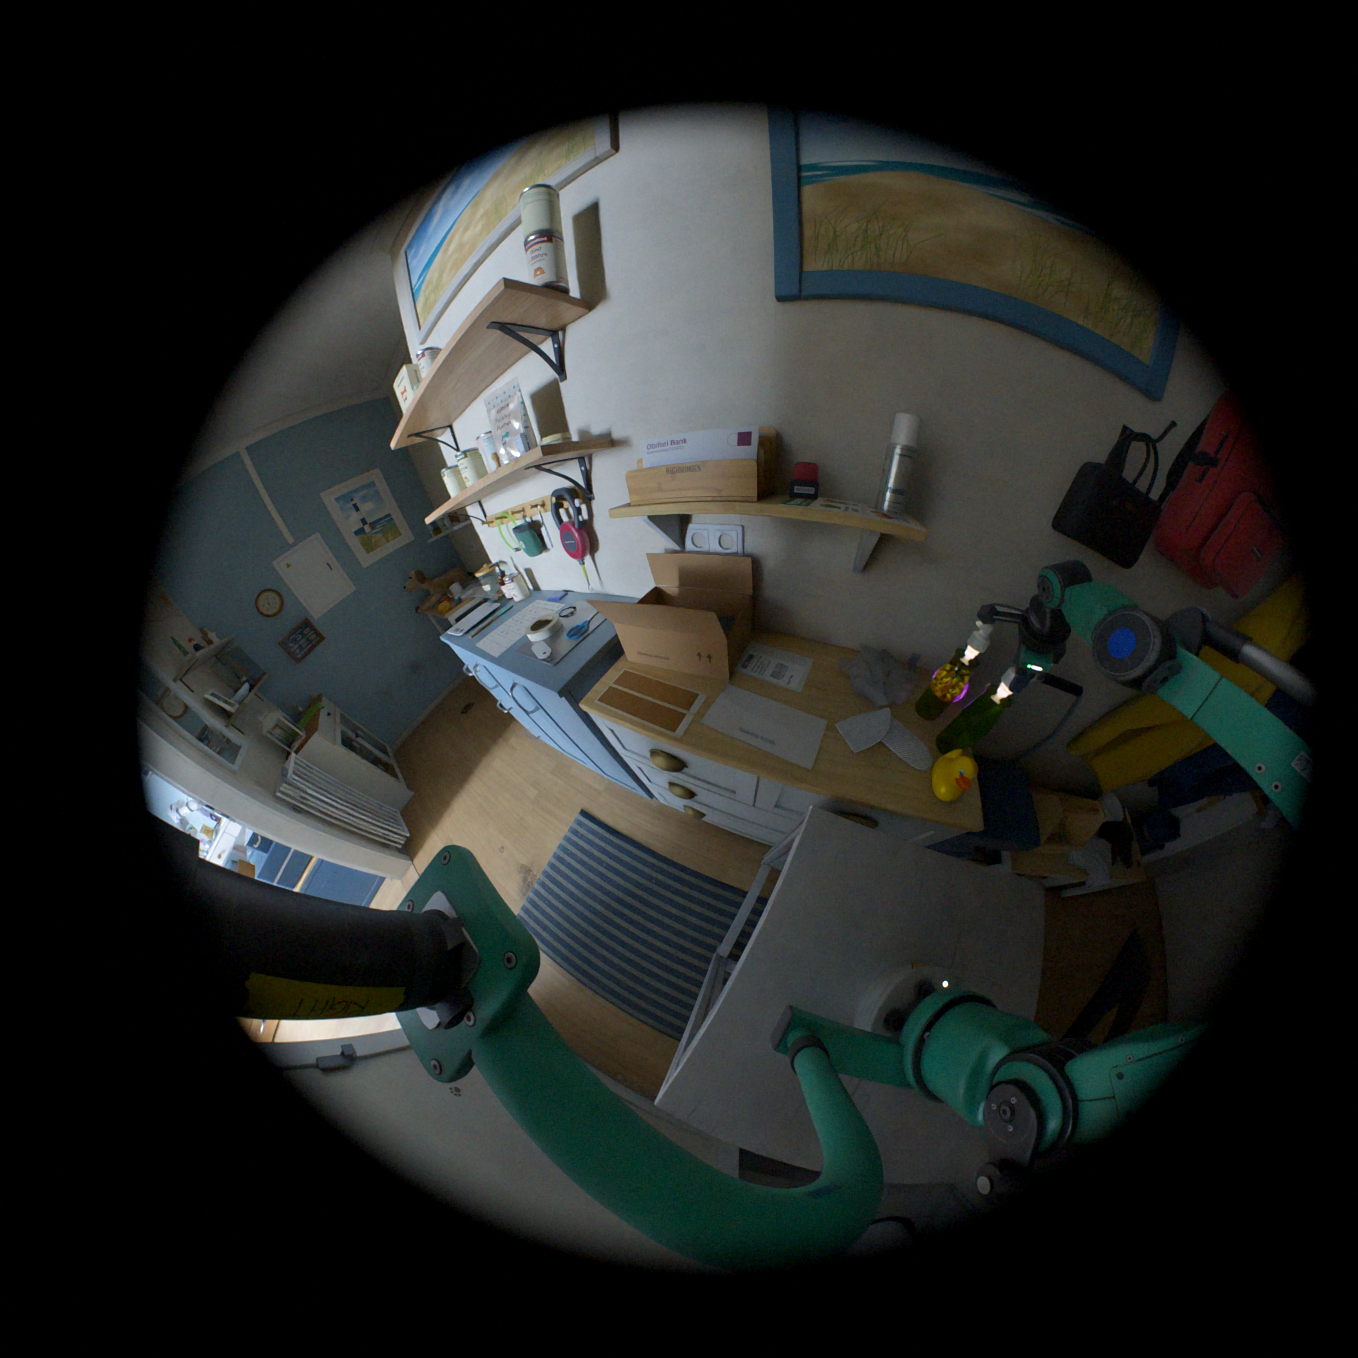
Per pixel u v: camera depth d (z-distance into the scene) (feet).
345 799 1.832
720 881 2.975
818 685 1.745
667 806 3.739
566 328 0.737
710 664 1.726
